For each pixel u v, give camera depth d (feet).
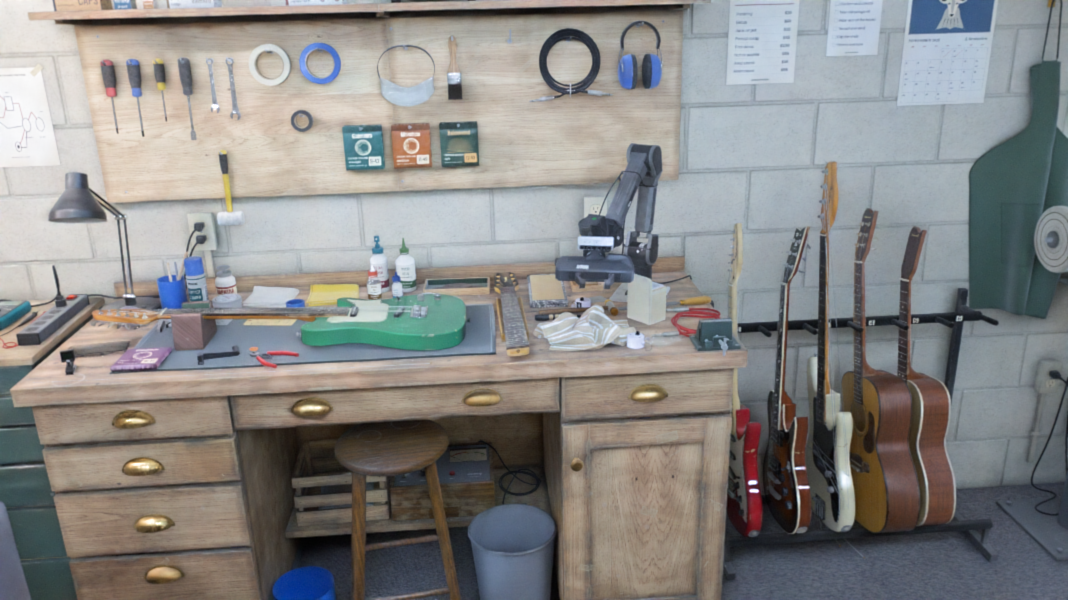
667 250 9.209
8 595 6.362
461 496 8.798
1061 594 8.667
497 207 8.910
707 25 8.481
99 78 8.096
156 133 8.299
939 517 8.859
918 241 8.824
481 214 8.920
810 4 8.493
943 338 9.834
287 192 8.583
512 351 6.991
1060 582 8.841
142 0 7.425
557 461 7.900
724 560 9.099
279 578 8.205
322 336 7.252
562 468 7.530
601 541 7.793
